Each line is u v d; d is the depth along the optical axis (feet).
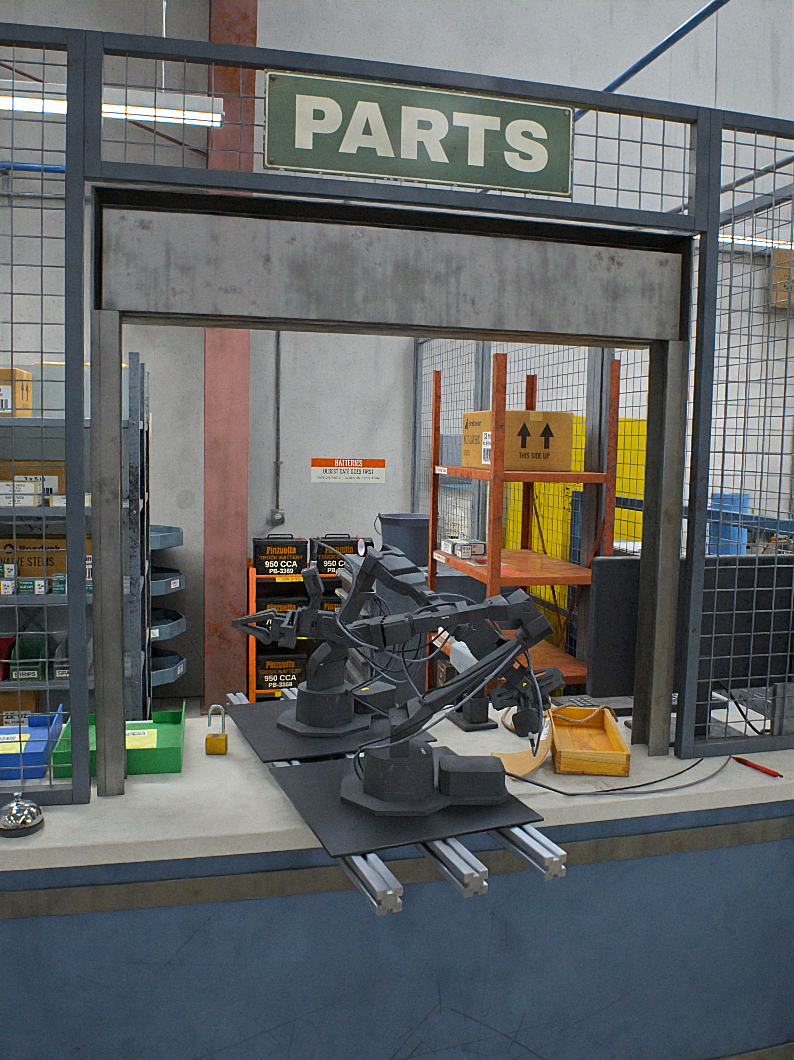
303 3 17.753
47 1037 4.918
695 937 5.927
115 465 5.118
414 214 5.471
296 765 5.490
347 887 5.252
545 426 10.336
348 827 4.613
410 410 19.137
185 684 18.528
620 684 6.381
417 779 4.906
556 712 6.752
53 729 6.025
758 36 20.310
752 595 6.583
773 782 5.706
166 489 18.054
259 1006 5.211
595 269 5.766
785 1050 6.210
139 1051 5.058
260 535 18.612
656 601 6.079
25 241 16.935
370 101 5.140
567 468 10.448
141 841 4.718
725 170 20.421
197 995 5.111
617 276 5.809
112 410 5.085
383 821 4.697
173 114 11.220
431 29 18.440
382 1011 5.411
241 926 5.136
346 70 5.110
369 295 5.423
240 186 5.032
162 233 5.094
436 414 12.025
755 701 7.626
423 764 4.941
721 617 6.535
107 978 4.971
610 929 5.753
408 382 19.066
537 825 5.286
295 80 5.024
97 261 5.179
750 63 20.324
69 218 4.825
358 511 19.074
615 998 5.819
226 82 15.404
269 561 17.483
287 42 17.756
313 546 17.683
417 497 19.039
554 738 6.031
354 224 5.684
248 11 15.261
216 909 5.089
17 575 10.564
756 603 6.599
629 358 20.272
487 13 18.696
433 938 5.445
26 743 6.116
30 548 10.791
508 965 5.593
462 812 4.834
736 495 9.479
